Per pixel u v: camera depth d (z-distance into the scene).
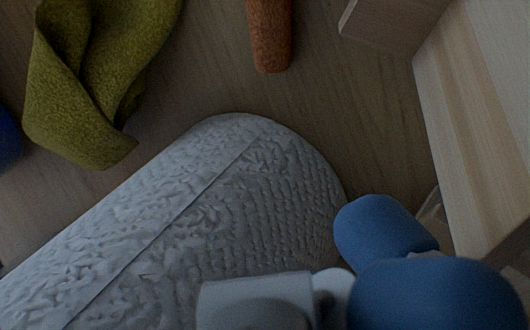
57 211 0.471
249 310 0.086
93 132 0.337
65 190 0.453
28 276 0.236
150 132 0.382
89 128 0.335
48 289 0.225
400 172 0.314
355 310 0.097
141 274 0.235
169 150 0.320
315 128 0.324
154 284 0.233
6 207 0.498
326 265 0.319
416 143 0.302
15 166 0.464
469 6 0.212
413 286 0.091
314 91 0.312
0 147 0.419
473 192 0.175
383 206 0.152
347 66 0.297
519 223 0.153
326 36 0.294
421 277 0.092
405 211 0.154
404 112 0.296
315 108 0.317
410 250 0.144
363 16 0.232
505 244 0.158
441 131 0.203
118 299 0.224
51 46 0.323
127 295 0.226
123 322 0.219
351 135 0.316
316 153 0.328
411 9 0.230
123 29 0.325
